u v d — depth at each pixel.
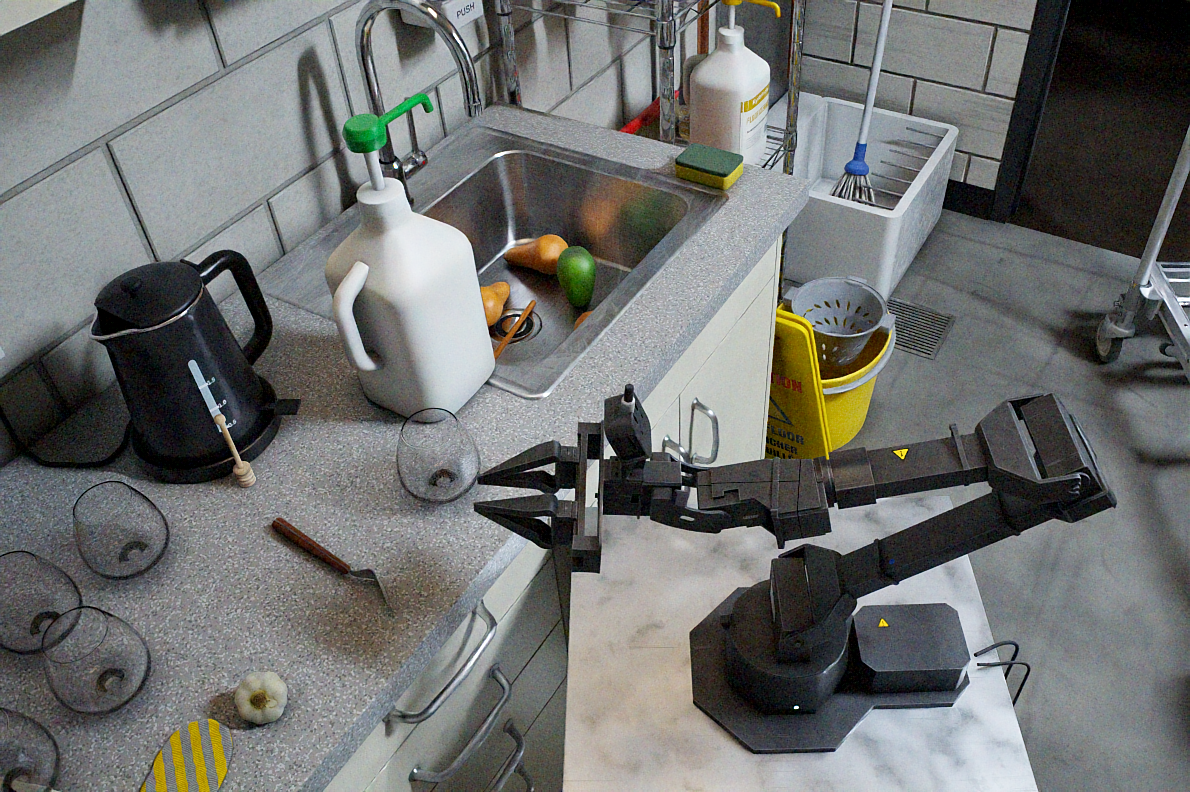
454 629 1.042
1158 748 1.788
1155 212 3.028
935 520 0.939
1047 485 0.805
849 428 2.348
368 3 1.328
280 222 1.489
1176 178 2.132
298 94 1.435
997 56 2.721
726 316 1.564
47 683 0.975
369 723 0.955
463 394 1.221
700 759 1.019
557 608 1.368
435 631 1.008
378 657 0.981
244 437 1.177
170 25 1.216
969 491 2.262
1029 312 2.709
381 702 0.962
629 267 1.706
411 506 1.123
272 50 1.370
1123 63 3.766
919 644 1.042
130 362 1.068
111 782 0.895
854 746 1.020
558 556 1.312
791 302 2.335
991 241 2.957
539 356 1.557
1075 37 3.948
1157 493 2.224
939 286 2.812
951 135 2.838
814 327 2.433
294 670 0.975
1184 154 2.092
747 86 1.973
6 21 0.761
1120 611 2.006
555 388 1.252
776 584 1.005
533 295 1.671
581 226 1.712
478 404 1.238
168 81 1.242
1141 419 2.394
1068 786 1.749
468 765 1.286
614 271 1.708
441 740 1.194
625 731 1.047
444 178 1.632
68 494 1.163
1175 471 2.268
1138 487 2.240
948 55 2.795
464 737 1.247
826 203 2.630
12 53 1.058
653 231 1.633
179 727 0.934
